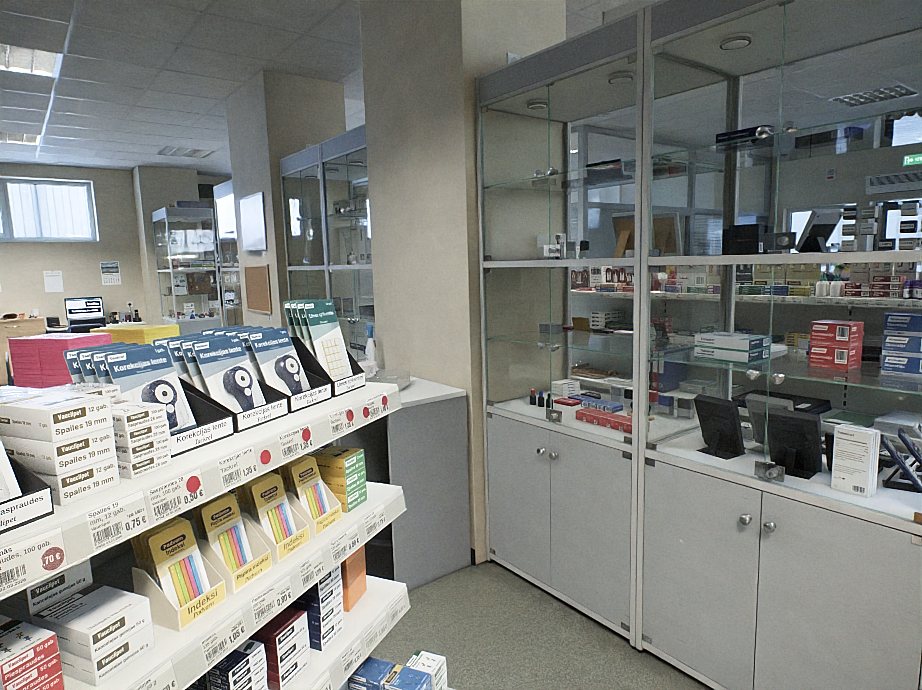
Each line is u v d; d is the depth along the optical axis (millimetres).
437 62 2718
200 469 680
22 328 7614
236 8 3353
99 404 601
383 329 3378
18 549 503
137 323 8401
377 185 3260
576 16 3594
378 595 1120
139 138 6599
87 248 8438
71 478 578
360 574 1111
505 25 2702
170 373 807
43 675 558
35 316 7740
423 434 2659
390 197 3166
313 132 4676
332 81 4725
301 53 4092
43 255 8134
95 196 8438
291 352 993
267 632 869
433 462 2708
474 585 2722
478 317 2766
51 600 655
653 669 2137
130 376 755
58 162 7898
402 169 3045
